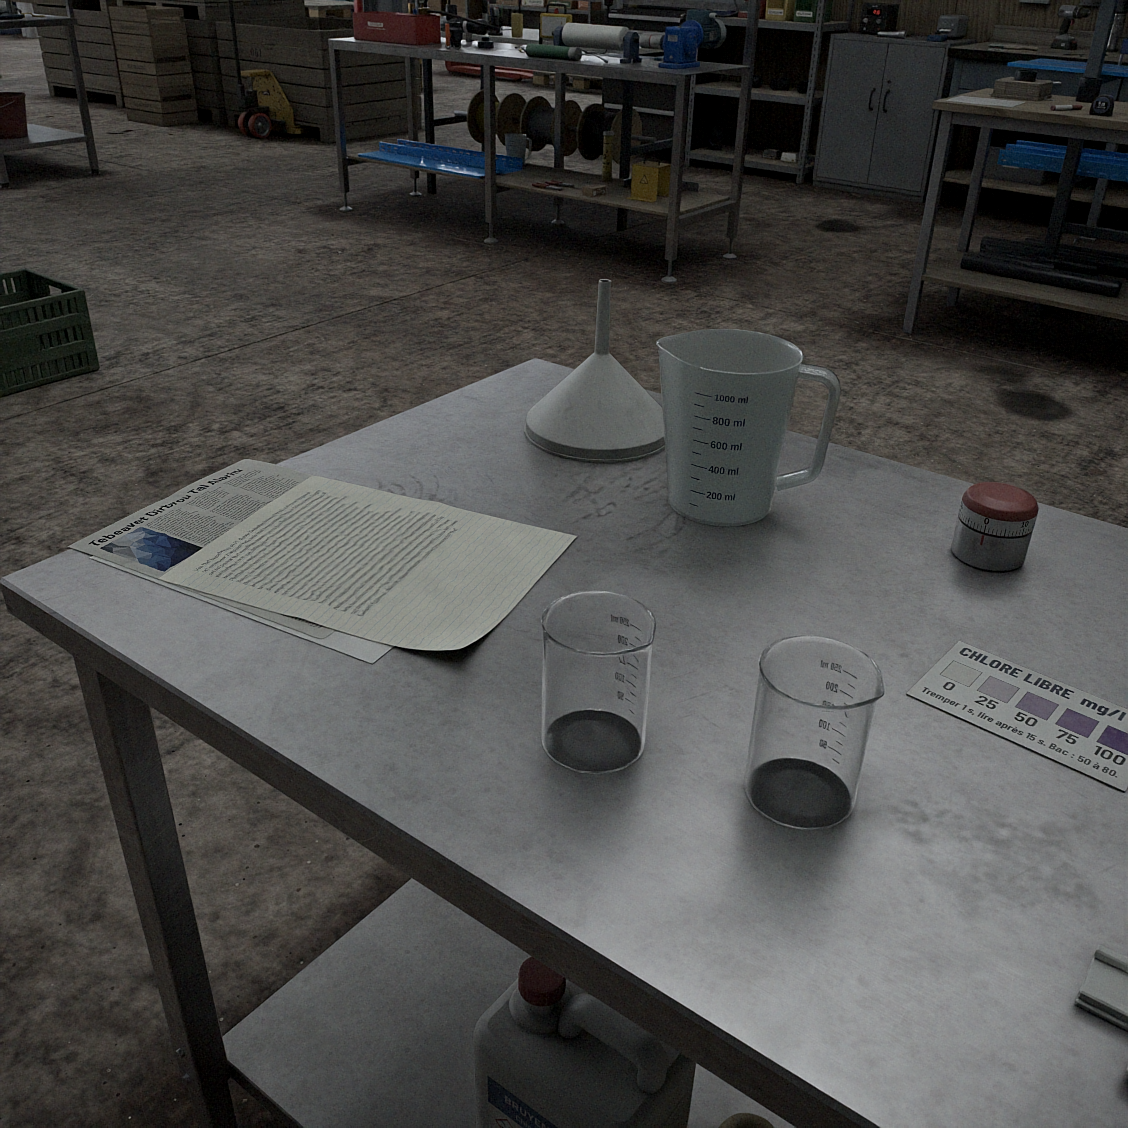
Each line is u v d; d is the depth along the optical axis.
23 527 2.792
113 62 9.185
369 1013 1.272
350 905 1.732
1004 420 3.584
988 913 0.590
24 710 2.141
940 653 0.808
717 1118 1.168
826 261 5.328
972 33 6.485
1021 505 0.891
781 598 0.870
